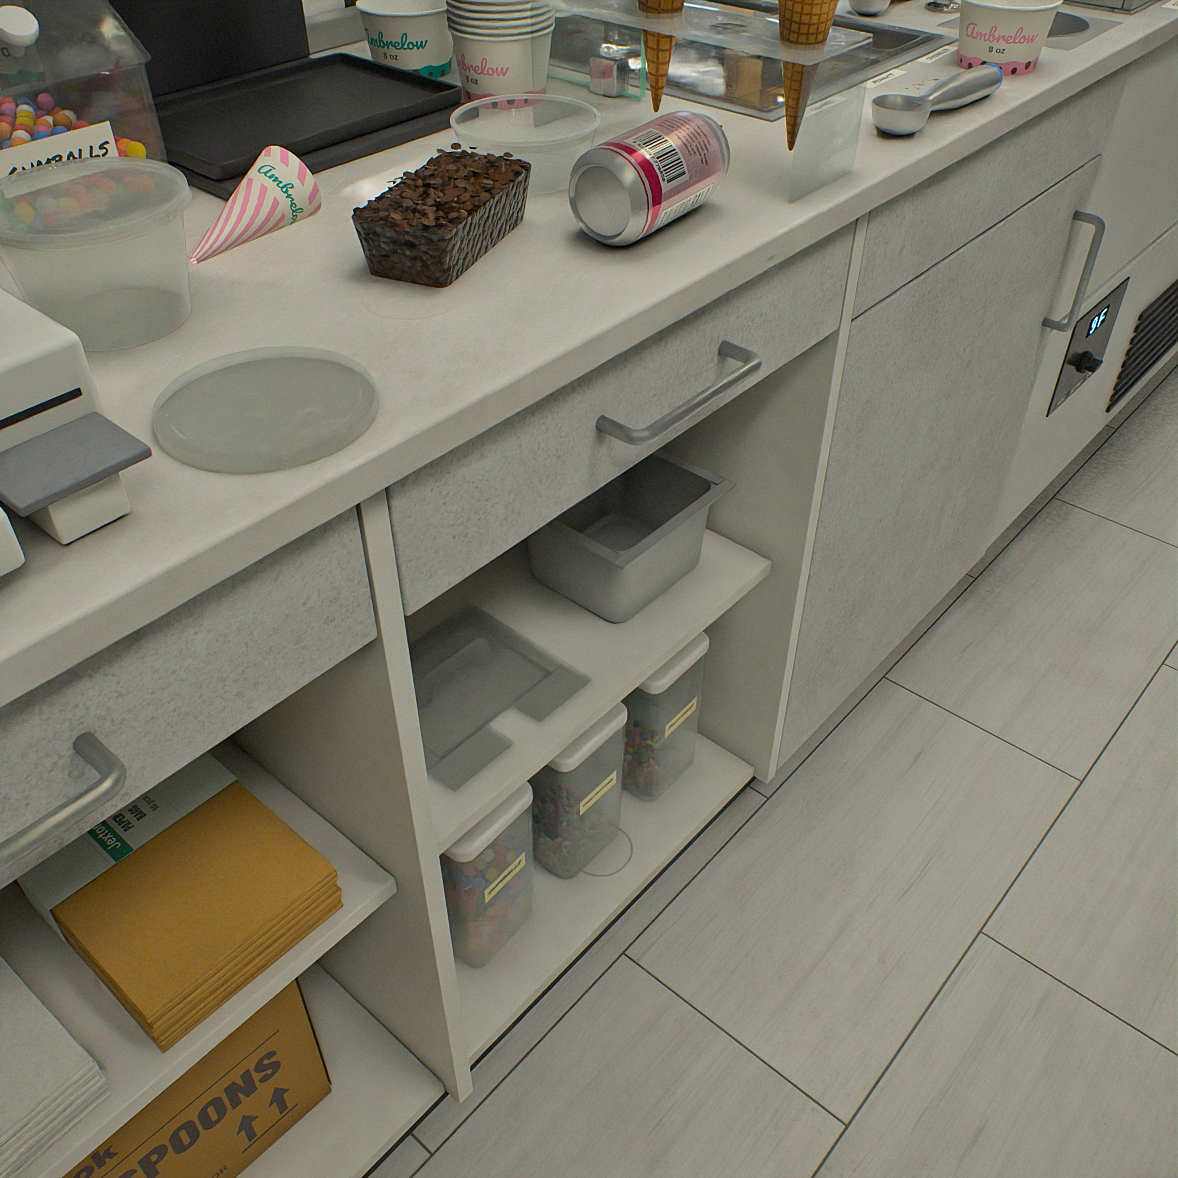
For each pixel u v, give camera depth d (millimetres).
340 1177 999
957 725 1576
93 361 638
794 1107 1163
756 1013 1243
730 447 1125
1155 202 1608
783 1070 1194
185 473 551
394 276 717
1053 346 1512
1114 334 1746
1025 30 1033
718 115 974
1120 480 2040
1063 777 1503
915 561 1440
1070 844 1419
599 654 1055
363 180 855
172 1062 751
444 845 899
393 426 584
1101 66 1120
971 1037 1222
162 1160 900
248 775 942
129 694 536
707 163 761
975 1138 1139
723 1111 1160
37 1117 687
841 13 1247
